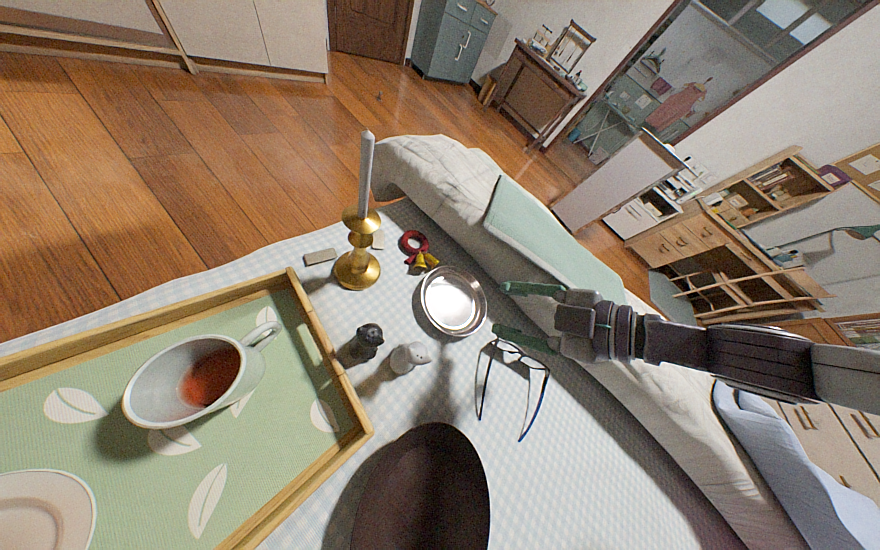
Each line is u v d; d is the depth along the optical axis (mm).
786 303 1964
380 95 1735
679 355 167
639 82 3612
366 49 2027
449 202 420
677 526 397
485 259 437
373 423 280
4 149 630
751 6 2718
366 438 238
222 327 255
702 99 3106
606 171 1550
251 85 1208
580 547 309
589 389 473
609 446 419
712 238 1985
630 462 420
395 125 1671
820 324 1616
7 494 152
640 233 2495
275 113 1178
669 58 3298
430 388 331
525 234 396
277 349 267
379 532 229
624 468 406
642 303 526
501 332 300
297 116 1243
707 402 419
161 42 946
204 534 183
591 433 418
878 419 1112
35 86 746
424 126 1877
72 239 597
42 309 515
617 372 402
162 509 181
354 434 258
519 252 387
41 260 553
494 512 286
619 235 2673
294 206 943
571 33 2271
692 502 437
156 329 232
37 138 676
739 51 2907
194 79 1058
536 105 2799
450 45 2284
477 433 328
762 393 135
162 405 179
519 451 340
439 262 471
